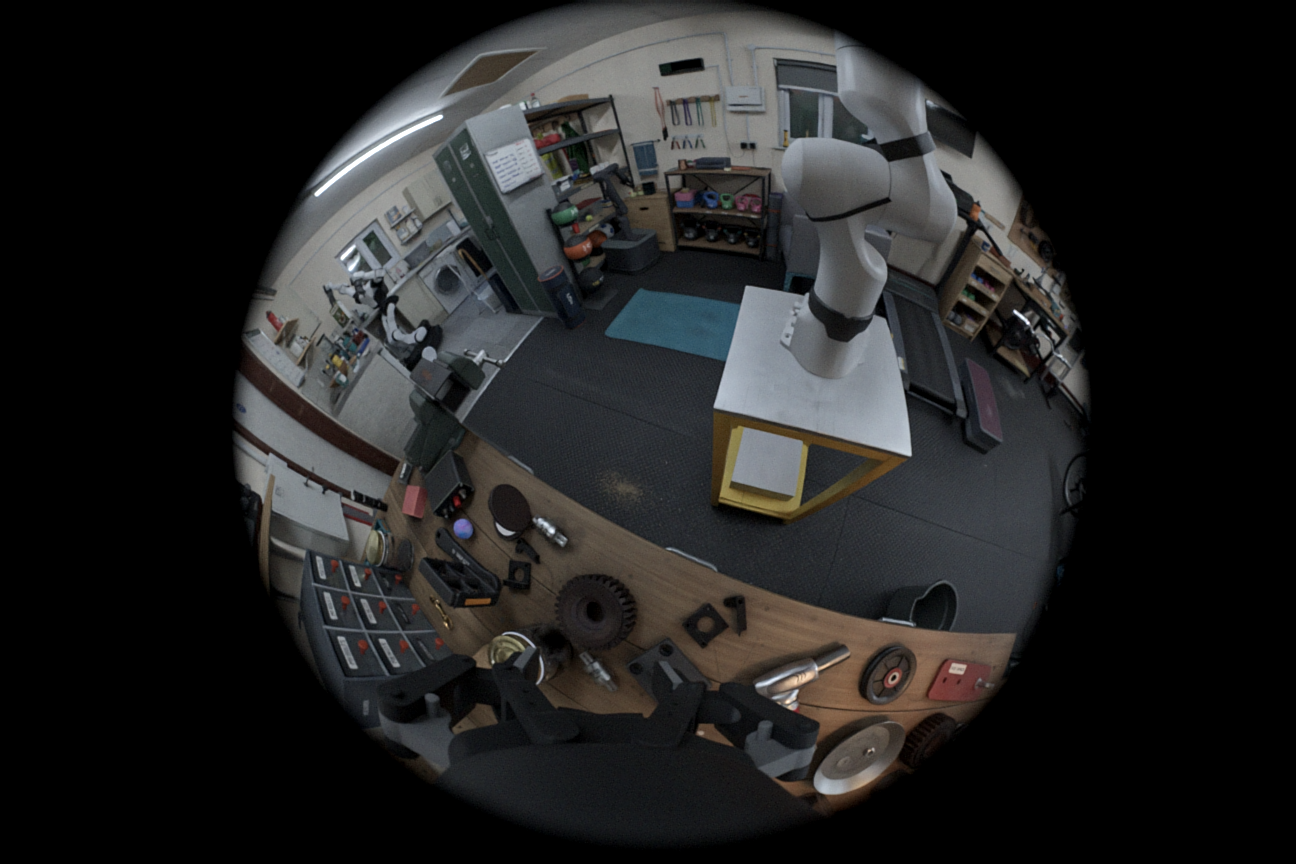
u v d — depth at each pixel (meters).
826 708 0.171
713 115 1.256
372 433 1.163
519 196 1.209
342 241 1.140
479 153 0.790
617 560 0.327
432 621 0.291
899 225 0.182
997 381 1.093
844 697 0.171
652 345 1.757
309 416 0.607
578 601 0.277
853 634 0.218
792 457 0.993
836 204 0.200
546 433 1.556
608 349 1.813
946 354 1.174
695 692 0.076
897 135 0.092
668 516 1.210
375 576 0.281
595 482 1.352
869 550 0.936
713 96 1.069
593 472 1.381
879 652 0.191
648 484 1.303
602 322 1.982
